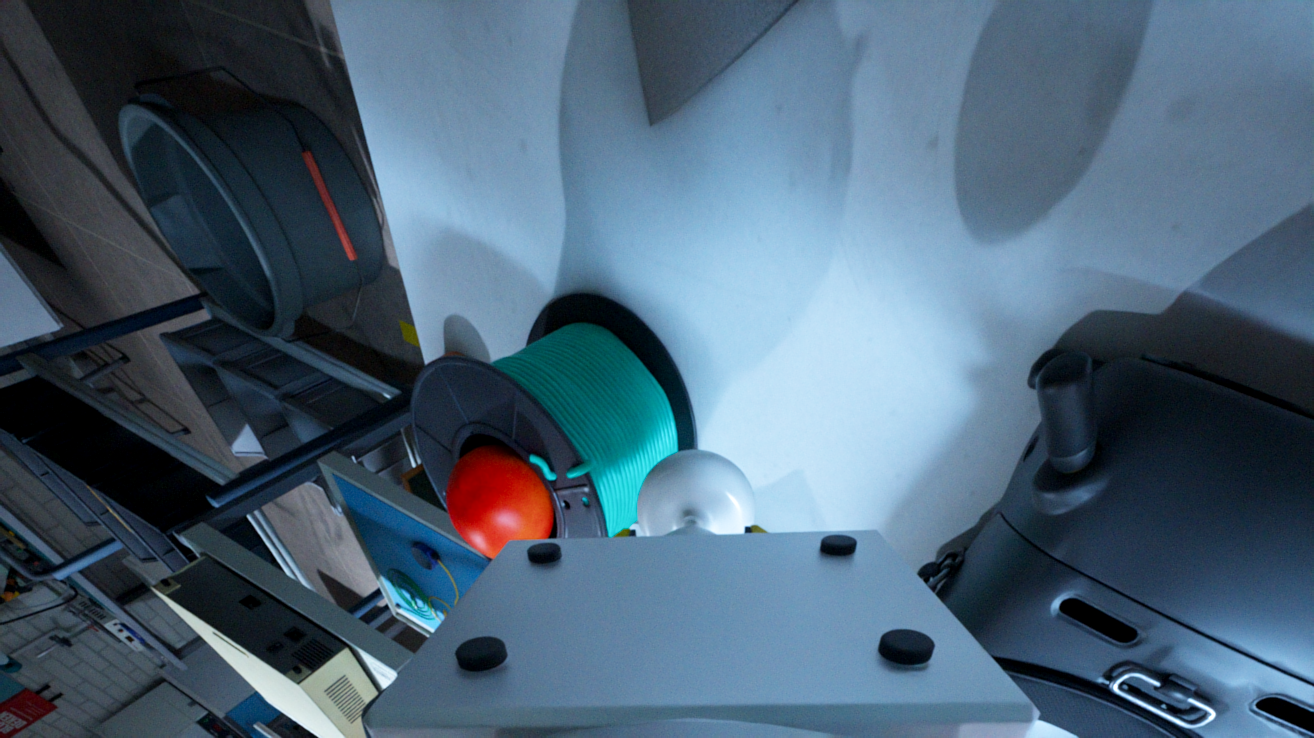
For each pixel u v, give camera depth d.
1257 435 0.147
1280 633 0.159
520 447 0.245
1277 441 0.146
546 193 0.247
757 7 0.170
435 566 1.103
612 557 0.090
